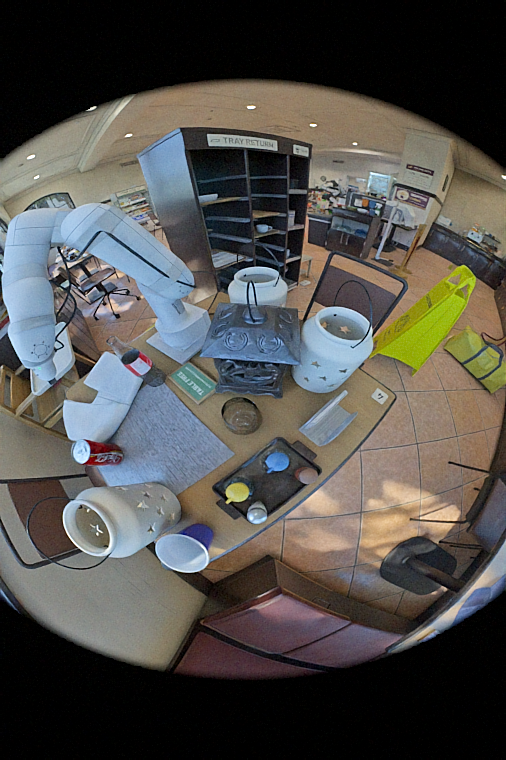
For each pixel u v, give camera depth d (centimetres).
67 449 86.5
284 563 68.2
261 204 93.1
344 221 198.1
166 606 30.0
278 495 34.7
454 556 42.0
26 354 19.6
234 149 38.7
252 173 69.6
